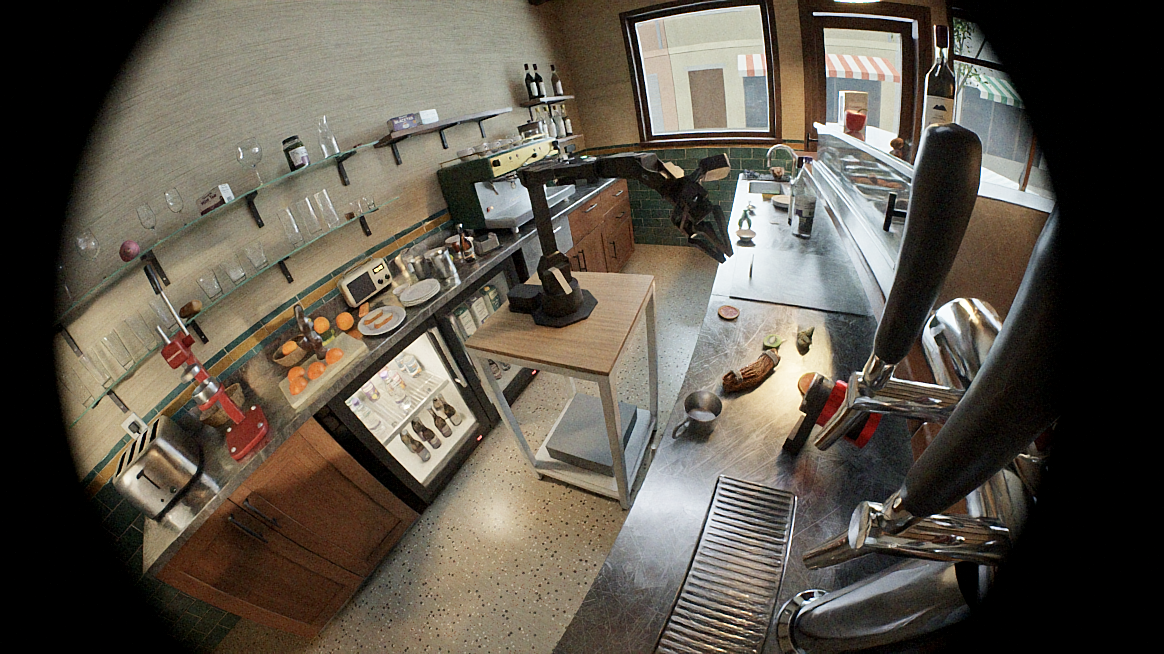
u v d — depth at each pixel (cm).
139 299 60.5
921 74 114.1
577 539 117.1
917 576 9.9
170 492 51.2
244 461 65.5
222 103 71.7
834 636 15.6
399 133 128.3
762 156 227.5
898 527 7.9
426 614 95.2
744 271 93.2
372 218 145.0
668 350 200.3
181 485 54.9
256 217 96.6
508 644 84.1
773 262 94.1
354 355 100.0
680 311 231.0
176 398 74.4
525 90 219.8
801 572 29.6
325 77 104.5
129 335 57.6
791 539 32.5
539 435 167.5
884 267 44.9
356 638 84.1
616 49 231.1
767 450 46.9
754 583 29.5
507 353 88.4
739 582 31.5
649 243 338.7
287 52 85.7
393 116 140.4
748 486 40.9
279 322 112.9
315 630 76.6
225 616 73.7
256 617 58.0
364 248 144.4
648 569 36.9
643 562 37.9
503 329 98.3
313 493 85.3
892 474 34.3
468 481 150.2
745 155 235.1
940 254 8.8
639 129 269.7
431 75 151.6
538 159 179.1
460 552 118.7
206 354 85.7
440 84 158.4
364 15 107.0
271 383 98.6
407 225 163.5
